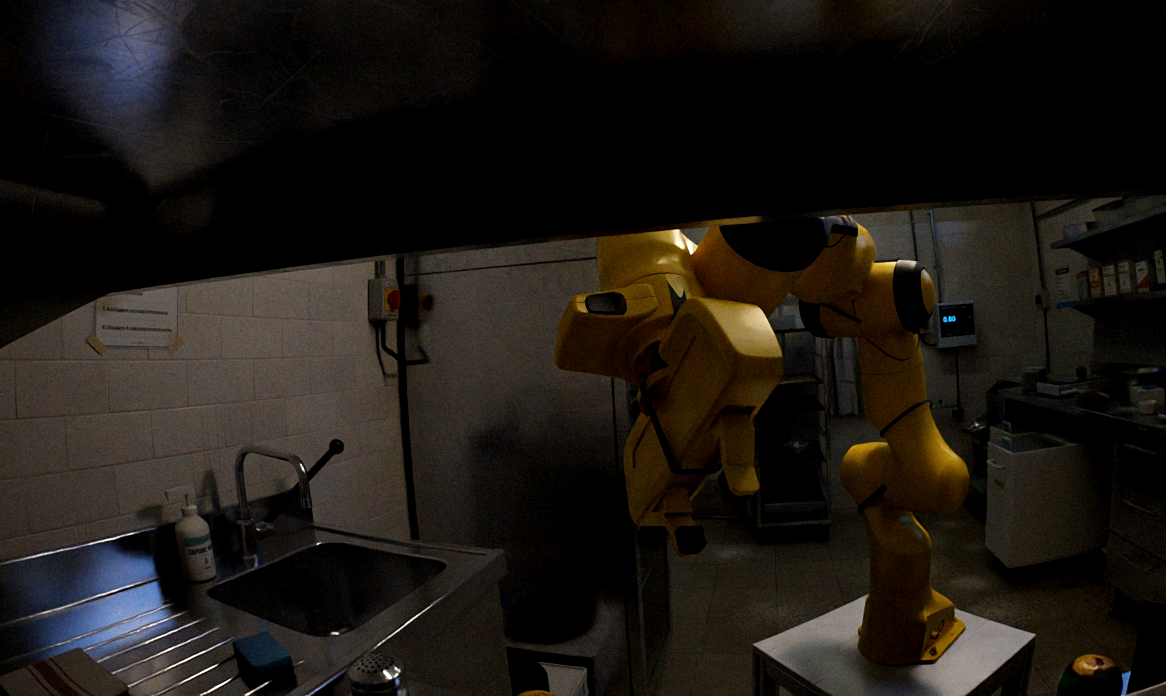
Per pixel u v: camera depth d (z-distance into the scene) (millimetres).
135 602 666
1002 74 149
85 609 586
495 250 1717
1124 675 414
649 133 203
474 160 219
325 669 602
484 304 1708
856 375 3794
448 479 1683
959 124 193
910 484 793
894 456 824
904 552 806
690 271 477
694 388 346
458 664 919
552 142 206
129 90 116
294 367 1311
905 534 830
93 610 592
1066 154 182
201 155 173
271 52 117
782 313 3920
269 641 611
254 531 994
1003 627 797
